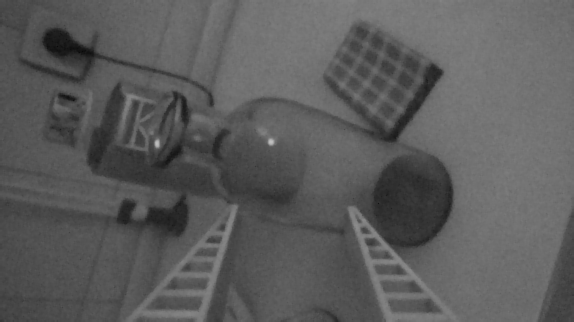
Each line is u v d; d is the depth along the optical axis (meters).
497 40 0.293
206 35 0.704
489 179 0.274
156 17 0.671
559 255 0.231
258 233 0.487
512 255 0.251
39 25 0.575
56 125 0.316
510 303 0.245
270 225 0.471
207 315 0.113
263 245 0.473
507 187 0.263
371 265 0.138
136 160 0.337
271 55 0.569
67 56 0.599
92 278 0.689
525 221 0.249
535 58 0.268
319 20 0.491
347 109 0.410
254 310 0.456
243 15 0.684
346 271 0.358
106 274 0.700
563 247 0.230
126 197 0.696
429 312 0.123
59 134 0.321
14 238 0.616
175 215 0.673
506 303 0.247
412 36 0.362
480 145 0.285
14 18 0.569
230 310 0.453
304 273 0.403
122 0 0.639
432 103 0.327
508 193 0.261
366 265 0.139
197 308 0.121
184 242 0.657
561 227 0.233
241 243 0.513
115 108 0.392
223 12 0.713
